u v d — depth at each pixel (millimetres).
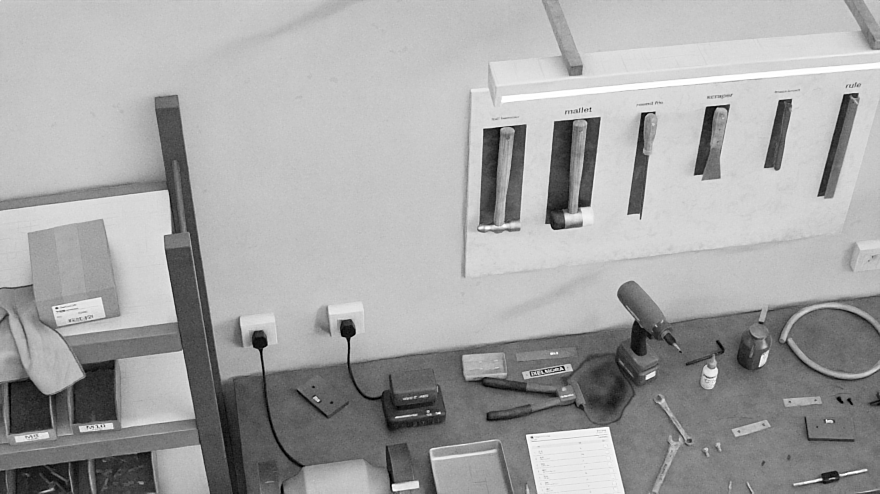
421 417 3732
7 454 3188
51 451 3209
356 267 3646
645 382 3859
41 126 3124
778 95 3459
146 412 3270
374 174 3424
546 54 3251
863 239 3934
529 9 3148
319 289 3679
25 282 3077
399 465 3394
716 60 2764
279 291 3657
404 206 3521
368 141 3345
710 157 3525
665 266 3863
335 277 3658
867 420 3815
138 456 3533
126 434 3229
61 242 3030
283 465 3668
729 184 3658
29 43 2957
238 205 3414
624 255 3783
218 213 3421
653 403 3830
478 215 3574
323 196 3445
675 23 3252
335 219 3509
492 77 2713
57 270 2980
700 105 3438
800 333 4000
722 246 3828
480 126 3359
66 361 2987
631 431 3770
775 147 3589
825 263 3980
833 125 3569
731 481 3673
